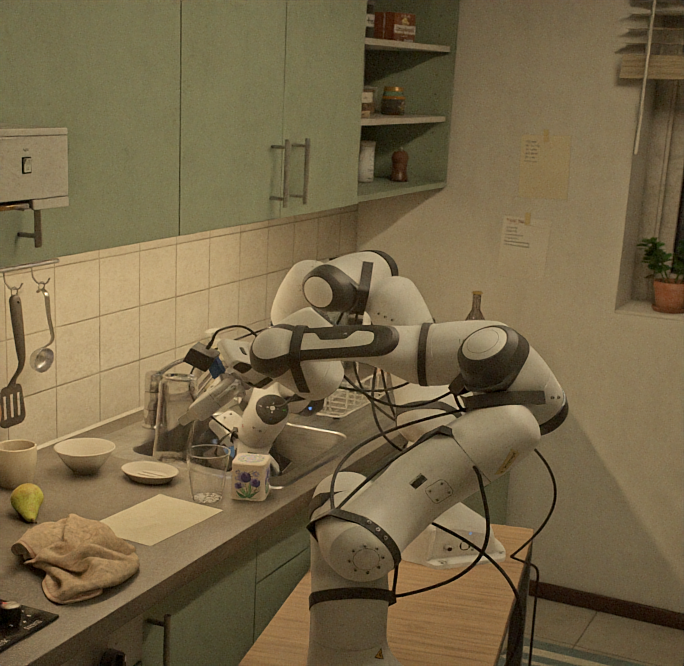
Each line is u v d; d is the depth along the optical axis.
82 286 2.604
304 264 2.341
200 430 2.820
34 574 1.927
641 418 3.555
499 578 2.239
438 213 3.691
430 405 2.164
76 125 2.000
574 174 3.482
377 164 3.720
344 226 3.734
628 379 3.546
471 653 1.944
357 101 2.939
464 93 3.572
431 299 3.764
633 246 3.532
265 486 2.297
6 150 1.661
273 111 2.578
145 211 2.214
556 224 3.537
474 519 2.320
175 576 1.953
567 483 3.702
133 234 2.192
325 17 2.723
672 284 3.454
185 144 2.297
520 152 3.537
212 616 2.172
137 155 2.165
